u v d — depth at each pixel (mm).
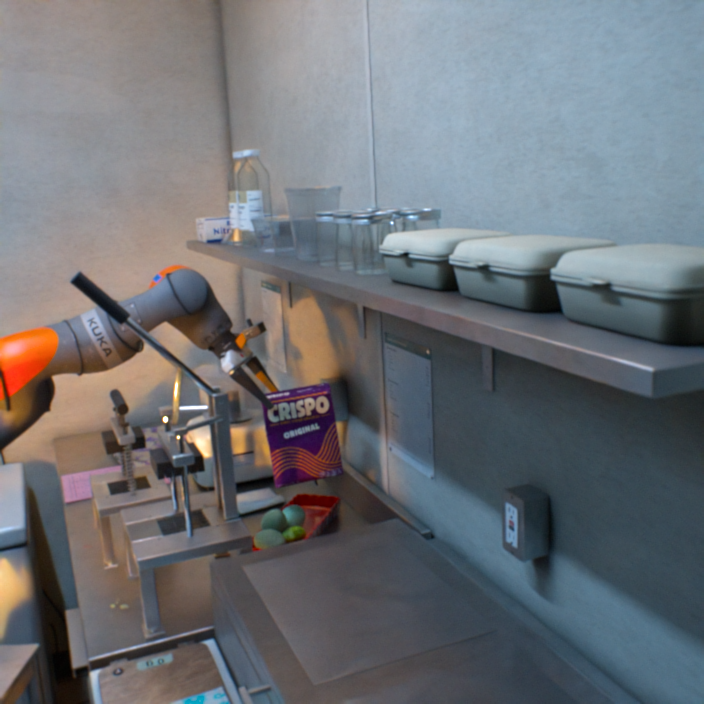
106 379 2759
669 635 1051
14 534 2110
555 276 832
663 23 926
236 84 2614
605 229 1063
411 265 1147
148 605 1494
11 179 2531
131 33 2590
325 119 1933
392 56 1565
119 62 2592
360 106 1735
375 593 1307
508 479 1372
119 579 1713
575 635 1249
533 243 947
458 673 1088
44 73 2513
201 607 1582
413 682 1074
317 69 1939
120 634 1502
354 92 1755
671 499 1015
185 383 2870
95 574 1741
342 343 2025
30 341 1642
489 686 1058
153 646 1470
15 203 2548
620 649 1150
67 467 2421
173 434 1497
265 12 2245
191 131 2719
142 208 2702
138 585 1683
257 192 1903
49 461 2734
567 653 1231
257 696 1195
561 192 1138
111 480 1918
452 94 1377
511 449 1350
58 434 2729
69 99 2554
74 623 1745
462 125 1360
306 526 1910
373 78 1657
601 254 797
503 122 1247
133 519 1650
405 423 1730
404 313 1044
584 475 1174
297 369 2405
